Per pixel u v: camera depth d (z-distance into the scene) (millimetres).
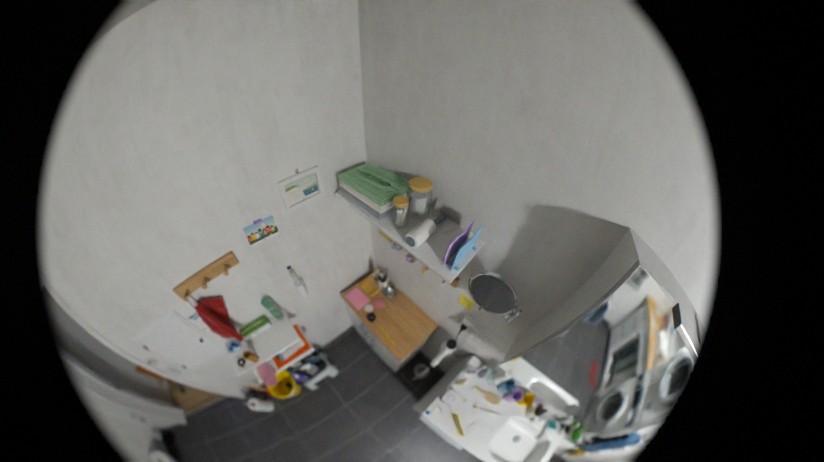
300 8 341
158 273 436
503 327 690
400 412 1271
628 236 192
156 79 186
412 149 677
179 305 548
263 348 855
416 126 609
